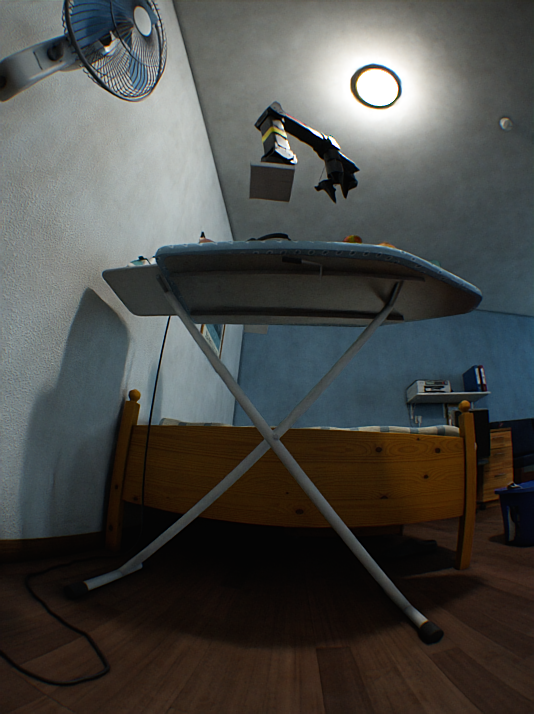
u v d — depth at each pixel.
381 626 0.377
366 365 3.108
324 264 0.699
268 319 0.968
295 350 3.300
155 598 0.501
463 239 2.234
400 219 2.241
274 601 0.568
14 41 0.220
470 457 0.751
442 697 0.105
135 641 0.296
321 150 0.828
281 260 0.705
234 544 1.224
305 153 1.834
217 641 0.350
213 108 1.540
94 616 0.338
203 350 0.749
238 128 1.690
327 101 1.405
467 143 1.357
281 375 3.198
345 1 0.684
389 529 1.249
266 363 3.281
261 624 0.435
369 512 0.758
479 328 3.066
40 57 0.191
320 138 0.782
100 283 0.867
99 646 0.247
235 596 0.589
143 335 1.184
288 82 1.315
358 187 2.037
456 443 0.793
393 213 2.200
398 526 1.246
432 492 0.743
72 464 0.725
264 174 0.519
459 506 0.700
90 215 0.763
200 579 0.691
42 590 0.353
